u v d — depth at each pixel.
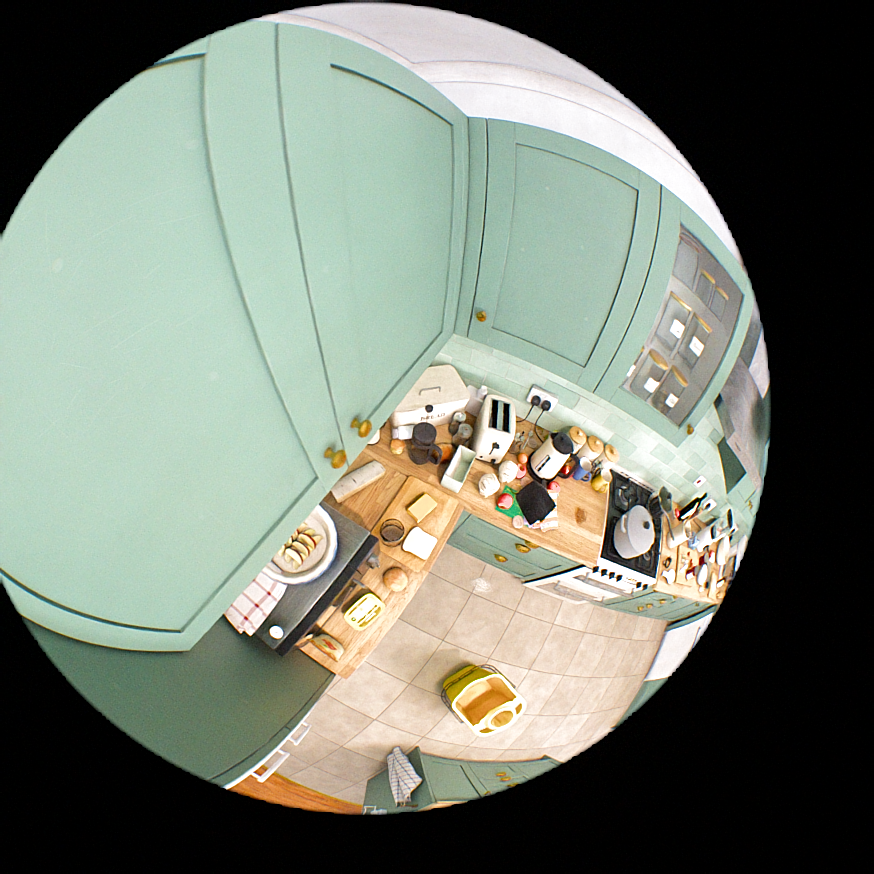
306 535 0.633
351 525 0.685
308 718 0.723
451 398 1.122
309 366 0.293
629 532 0.569
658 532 0.587
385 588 0.762
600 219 0.294
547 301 0.548
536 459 0.964
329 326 0.292
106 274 0.083
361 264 0.300
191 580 0.236
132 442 0.143
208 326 0.174
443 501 0.956
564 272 0.462
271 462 0.312
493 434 0.951
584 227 0.342
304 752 0.438
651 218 0.167
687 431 0.325
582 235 0.360
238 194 0.128
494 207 0.458
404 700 0.845
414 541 0.847
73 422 0.091
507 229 0.481
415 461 1.089
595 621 0.879
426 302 0.533
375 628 0.660
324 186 0.184
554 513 0.818
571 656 0.751
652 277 0.266
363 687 0.942
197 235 0.127
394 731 0.639
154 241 0.102
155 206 0.087
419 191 0.321
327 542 0.638
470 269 0.629
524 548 0.946
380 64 0.090
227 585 0.297
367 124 0.169
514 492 0.942
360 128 0.168
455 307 0.723
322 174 0.173
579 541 0.740
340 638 0.636
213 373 0.196
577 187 0.278
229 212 0.132
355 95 0.126
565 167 0.258
